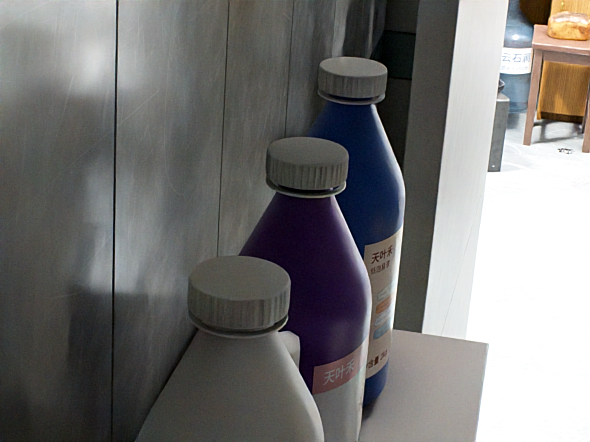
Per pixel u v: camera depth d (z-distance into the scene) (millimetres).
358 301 831
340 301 817
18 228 704
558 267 4571
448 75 1404
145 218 951
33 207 722
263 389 655
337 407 838
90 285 843
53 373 793
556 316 4238
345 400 843
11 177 684
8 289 701
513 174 5338
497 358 3968
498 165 5333
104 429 918
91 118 800
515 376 3877
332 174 808
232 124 1199
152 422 670
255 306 640
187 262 1098
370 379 1035
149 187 951
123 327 932
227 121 1177
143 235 952
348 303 822
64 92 746
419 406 1056
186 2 983
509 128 5836
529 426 3635
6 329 706
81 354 843
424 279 1495
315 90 1654
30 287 734
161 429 659
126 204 899
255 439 649
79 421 858
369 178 974
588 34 5541
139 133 907
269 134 1385
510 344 4051
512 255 4637
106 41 808
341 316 816
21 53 674
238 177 1257
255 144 1318
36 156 716
